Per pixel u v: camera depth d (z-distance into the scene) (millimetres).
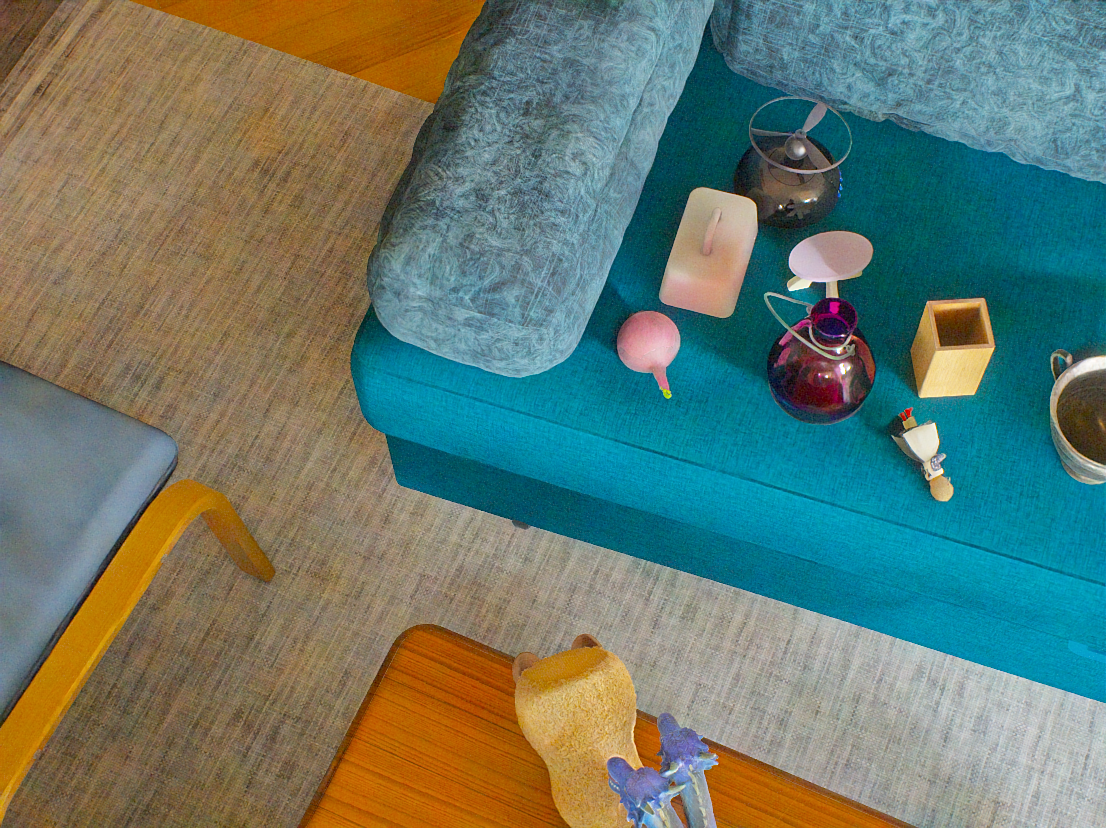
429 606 2225
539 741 1556
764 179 1947
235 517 2045
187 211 2549
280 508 2301
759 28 1987
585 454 1881
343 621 2218
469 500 2243
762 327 1909
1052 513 1787
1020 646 2047
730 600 2218
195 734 2148
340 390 2389
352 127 2620
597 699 1535
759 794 1644
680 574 2238
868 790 2090
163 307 2466
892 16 1908
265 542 2277
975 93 1910
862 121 2048
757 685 2160
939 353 1770
